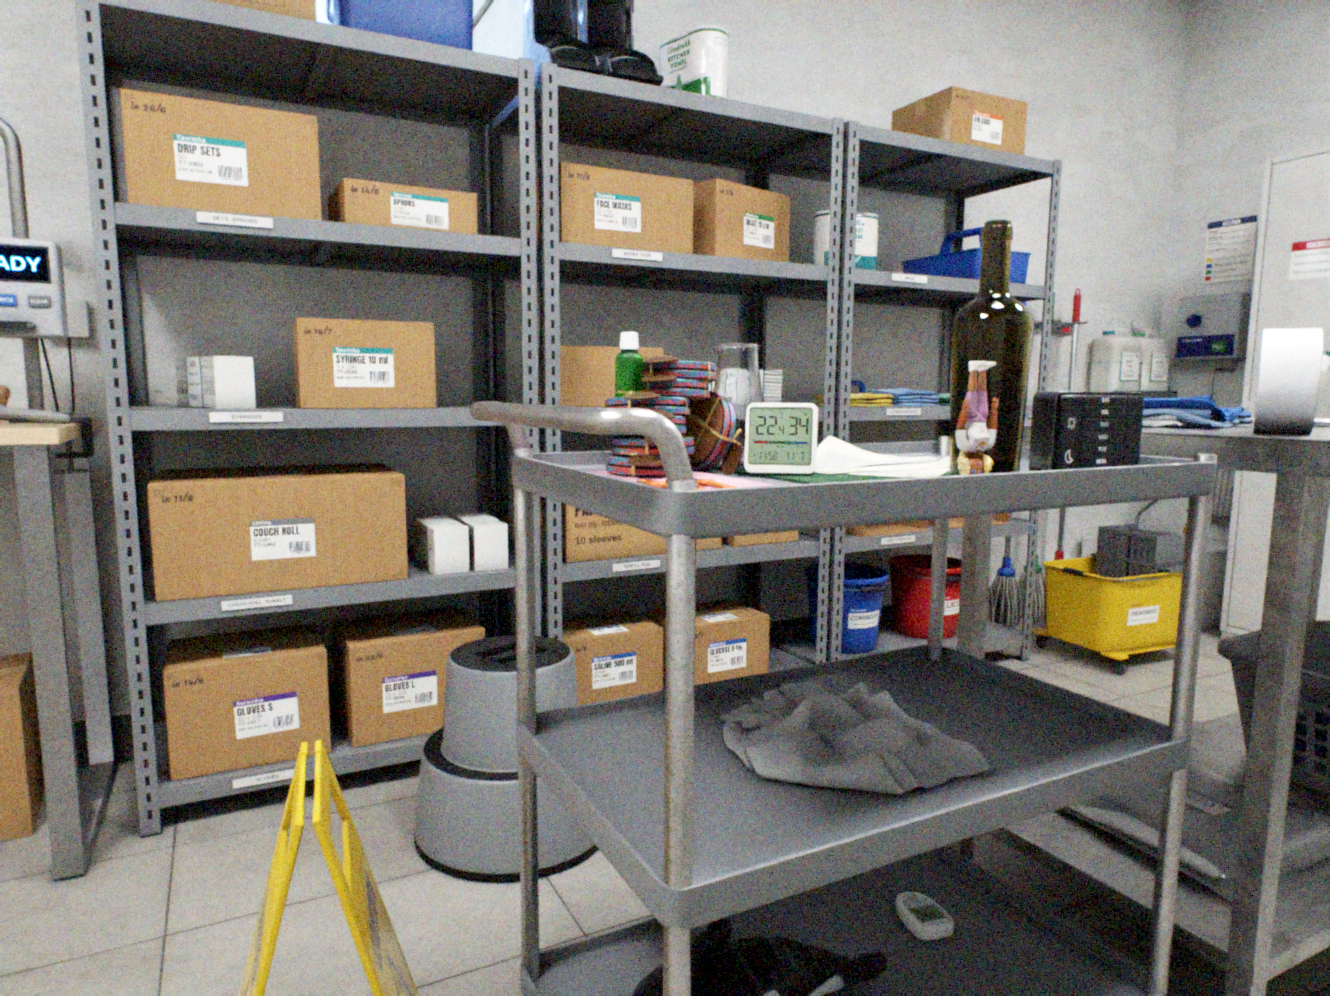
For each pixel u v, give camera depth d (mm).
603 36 2292
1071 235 3549
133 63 1985
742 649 2488
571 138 2499
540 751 1023
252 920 1527
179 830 1836
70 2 1947
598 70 2098
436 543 2052
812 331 3005
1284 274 3029
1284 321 3037
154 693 2177
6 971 1390
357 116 2250
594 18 2295
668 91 2147
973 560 1507
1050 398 1015
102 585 2113
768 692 1233
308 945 1459
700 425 1084
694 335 2791
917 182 3067
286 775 1918
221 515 1821
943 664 1417
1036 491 881
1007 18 3245
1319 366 1076
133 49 1903
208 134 1724
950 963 1197
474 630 2138
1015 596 3434
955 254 2815
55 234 1986
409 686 2072
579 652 2276
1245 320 3501
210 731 1871
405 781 2071
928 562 3132
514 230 2477
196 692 1849
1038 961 1203
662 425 678
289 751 1952
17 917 1531
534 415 797
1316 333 1101
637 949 1223
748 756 1002
